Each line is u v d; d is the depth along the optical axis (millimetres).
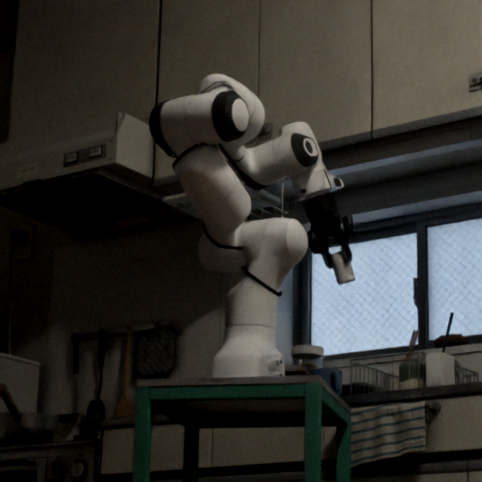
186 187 2761
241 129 2728
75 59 4143
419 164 3622
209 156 2734
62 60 4177
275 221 2881
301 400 2813
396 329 3775
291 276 3968
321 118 3519
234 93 2738
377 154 3442
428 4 3410
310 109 3549
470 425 2866
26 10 4343
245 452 3193
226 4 3825
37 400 4354
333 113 3500
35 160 3907
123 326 4211
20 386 4254
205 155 2733
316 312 3950
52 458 3568
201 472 3307
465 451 2903
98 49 4093
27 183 3899
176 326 4084
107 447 3451
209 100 2723
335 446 3051
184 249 4144
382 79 3435
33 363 4318
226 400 2679
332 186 3177
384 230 3875
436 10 3391
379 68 3450
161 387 2697
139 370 4088
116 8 4093
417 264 3747
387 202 3743
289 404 2863
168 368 4023
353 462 2961
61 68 4171
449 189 3636
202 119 2717
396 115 3381
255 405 2885
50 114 4146
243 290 2855
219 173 2746
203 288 4060
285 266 2872
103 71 4055
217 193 2758
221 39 3802
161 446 3348
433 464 2892
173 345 4037
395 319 3785
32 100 4212
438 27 3374
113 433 3451
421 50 3387
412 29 3420
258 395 2642
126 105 3960
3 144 4027
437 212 3744
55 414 4287
